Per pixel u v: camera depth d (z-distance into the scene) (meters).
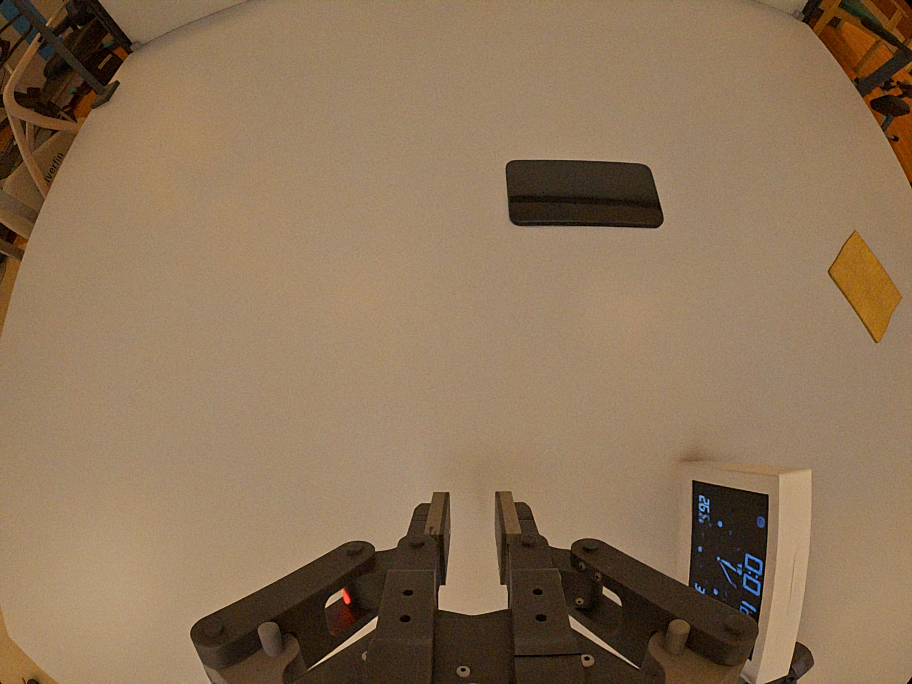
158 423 0.311
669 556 0.249
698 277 0.303
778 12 0.419
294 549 0.274
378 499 0.281
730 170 0.328
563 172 0.328
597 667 0.055
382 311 0.318
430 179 0.348
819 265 0.294
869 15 0.848
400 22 0.428
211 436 0.303
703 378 0.281
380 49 0.412
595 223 0.315
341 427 0.297
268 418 0.303
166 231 0.368
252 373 0.315
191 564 0.275
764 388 0.273
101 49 1.088
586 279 0.310
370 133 0.371
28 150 0.935
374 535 0.274
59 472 0.307
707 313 0.294
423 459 0.286
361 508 0.280
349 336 0.315
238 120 0.403
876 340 0.264
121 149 0.430
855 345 0.270
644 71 0.372
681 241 0.312
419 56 0.401
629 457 0.272
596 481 0.270
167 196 0.383
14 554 0.282
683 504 0.254
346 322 0.318
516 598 0.073
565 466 0.275
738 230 0.311
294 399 0.306
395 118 0.374
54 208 0.425
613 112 0.356
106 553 0.280
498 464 0.280
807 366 0.272
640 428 0.277
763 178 0.324
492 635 0.067
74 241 0.392
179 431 0.307
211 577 0.271
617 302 0.303
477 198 0.338
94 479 0.302
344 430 0.296
